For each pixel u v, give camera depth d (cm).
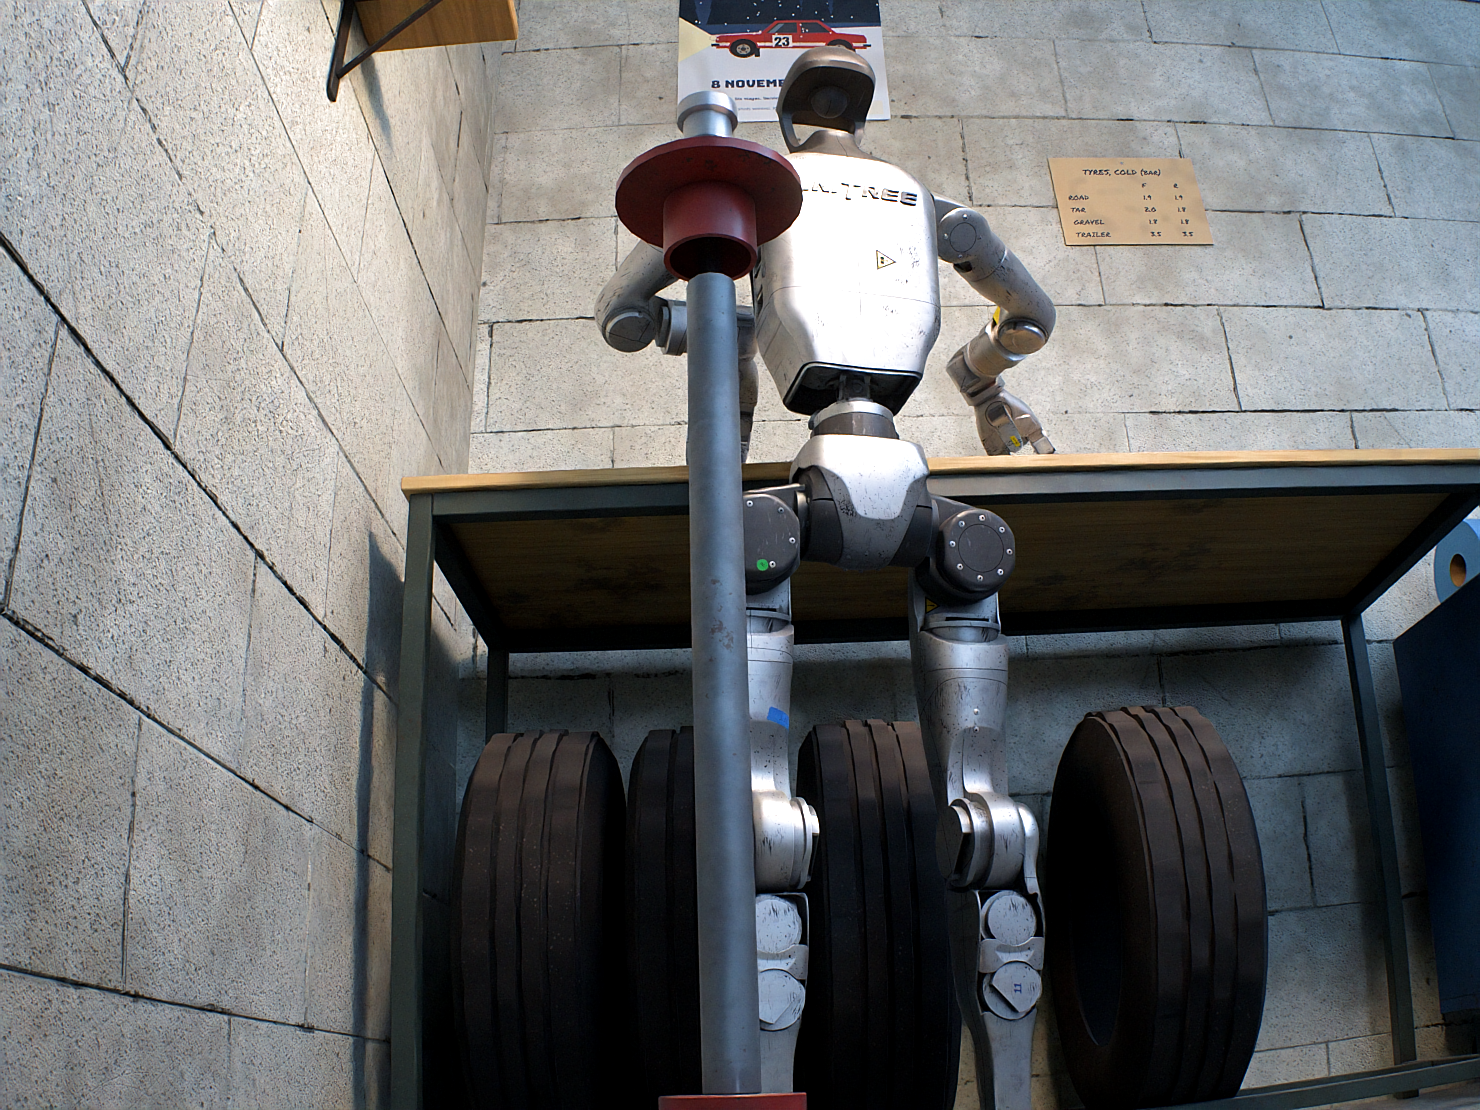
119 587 99.3
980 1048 127.9
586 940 151.3
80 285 92.3
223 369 122.4
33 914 81.6
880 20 275.8
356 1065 151.9
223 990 114.1
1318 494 170.9
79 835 89.7
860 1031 148.8
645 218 93.8
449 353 225.2
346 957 152.3
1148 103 267.8
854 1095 151.1
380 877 169.8
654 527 183.3
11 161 80.8
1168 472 169.7
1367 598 210.5
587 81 271.4
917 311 148.7
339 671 158.0
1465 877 189.0
